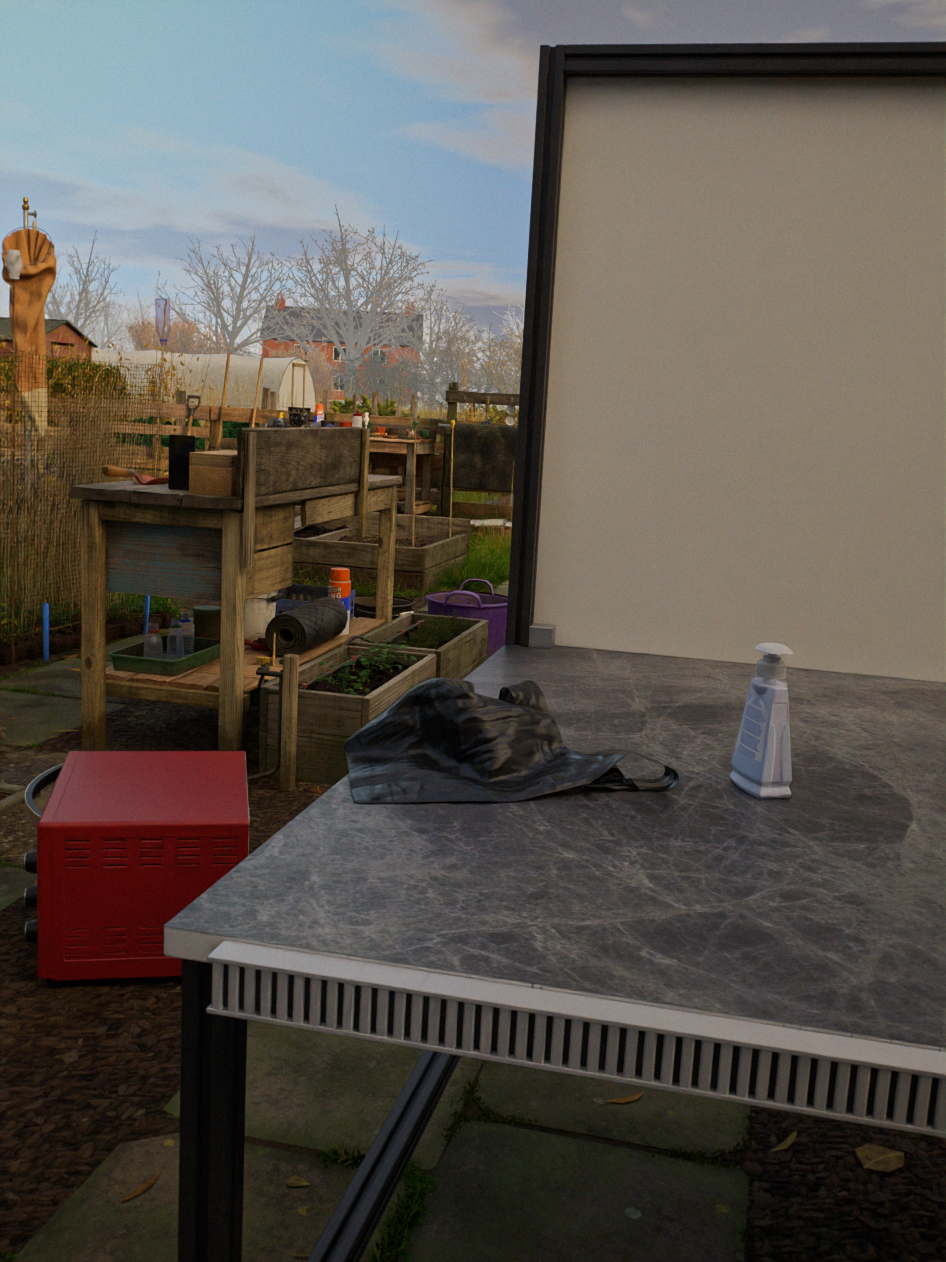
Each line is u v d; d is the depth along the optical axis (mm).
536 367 2052
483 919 992
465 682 1524
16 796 3352
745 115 1956
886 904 1069
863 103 1916
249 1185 1808
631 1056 846
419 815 1232
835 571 2034
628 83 1988
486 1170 1874
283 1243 1688
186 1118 981
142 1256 1648
